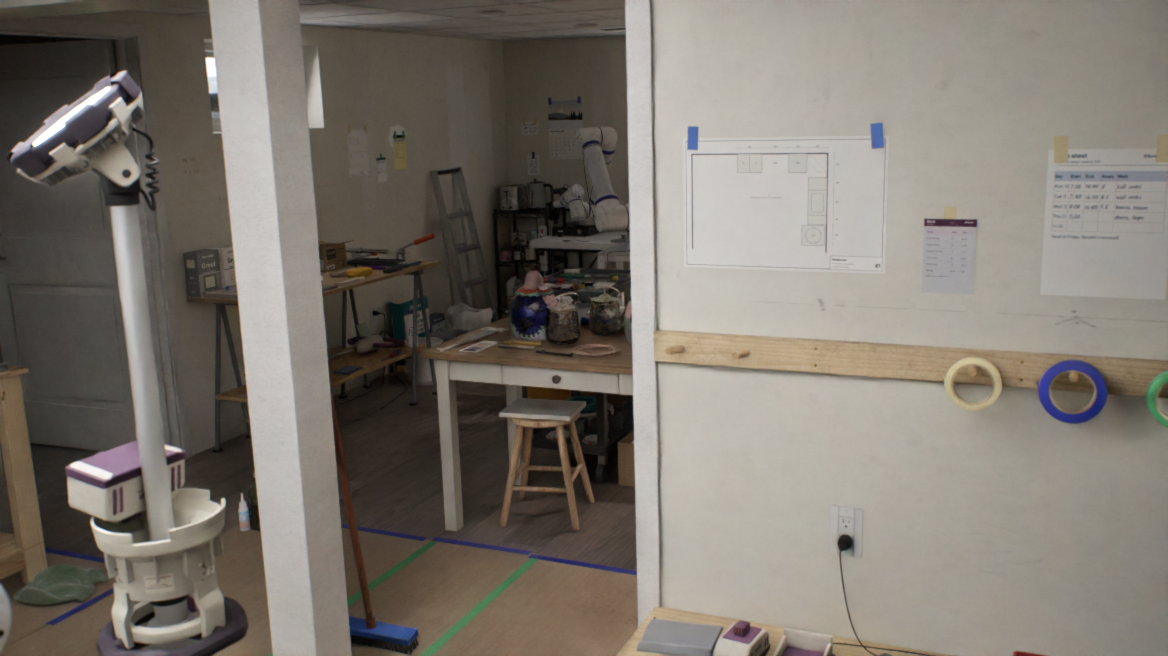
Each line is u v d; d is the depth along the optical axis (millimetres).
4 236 5464
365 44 6570
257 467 3014
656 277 2422
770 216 2289
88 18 4715
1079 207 2048
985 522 2241
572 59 7951
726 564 2497
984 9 2045
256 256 2863
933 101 2114
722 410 2423
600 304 4367
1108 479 2128
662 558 2561
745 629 2299
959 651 2319
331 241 6376
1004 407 2179
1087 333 2089
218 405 5463
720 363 2382
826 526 2381
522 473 4644
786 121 2236
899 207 2181
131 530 1670
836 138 2201
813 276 2279
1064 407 2133
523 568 4003
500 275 8329
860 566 2369
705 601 2539
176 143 5223
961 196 2129
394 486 4911
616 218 6660
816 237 2259
